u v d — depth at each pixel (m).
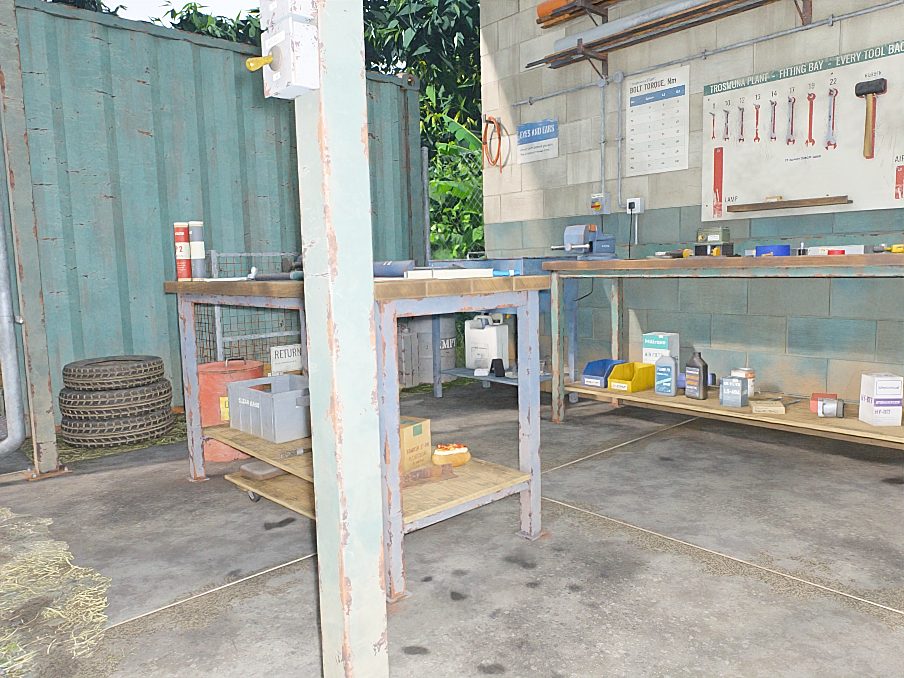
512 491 2.067
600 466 2.866
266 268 4.567
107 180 3.839
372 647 1.051
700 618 1.636
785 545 2.036
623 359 4.078
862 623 1.595
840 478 2.633
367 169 0.986
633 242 3.952
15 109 2.782
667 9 3.447
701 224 3.623
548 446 3.198
